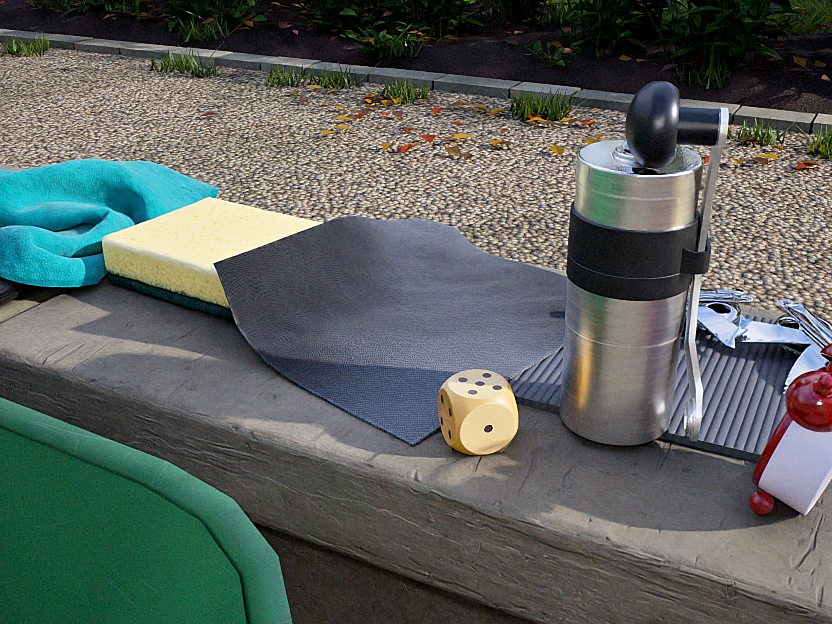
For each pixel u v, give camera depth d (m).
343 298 0.558
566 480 0.416
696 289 0.411
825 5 4.667
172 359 0.517
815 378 0.358
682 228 0.388
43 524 0.421
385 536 0.439
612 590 0.388
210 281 0.544
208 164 2.395
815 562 0.367
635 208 0.382
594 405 0.427
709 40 3.069
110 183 0.673
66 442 0.421
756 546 0.375
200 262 0.551
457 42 3.586
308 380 0.491
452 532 0.418
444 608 0.482
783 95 2.842
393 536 0.436
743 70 2.968
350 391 0.481
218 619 0.346
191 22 3.694
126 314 0.568
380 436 0.448
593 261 0.399
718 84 2.928
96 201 0.680
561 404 0.449
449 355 0.507
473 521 0.409
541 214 2.052
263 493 0.468
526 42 3.497
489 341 0.521
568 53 3.296
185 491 0.388
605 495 0.406
